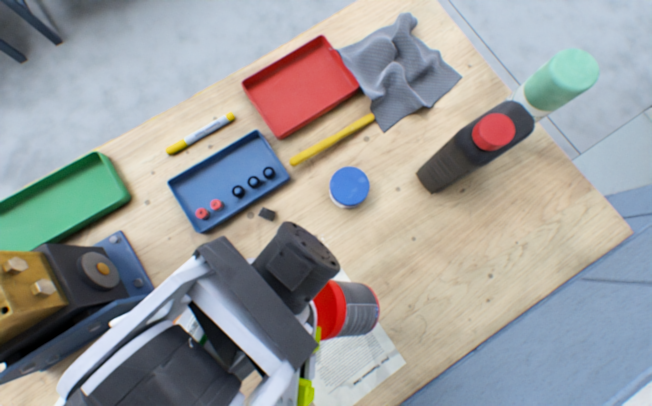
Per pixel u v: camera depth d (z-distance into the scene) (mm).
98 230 552
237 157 574
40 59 1615
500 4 1679
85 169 569
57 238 534
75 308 408
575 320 439
